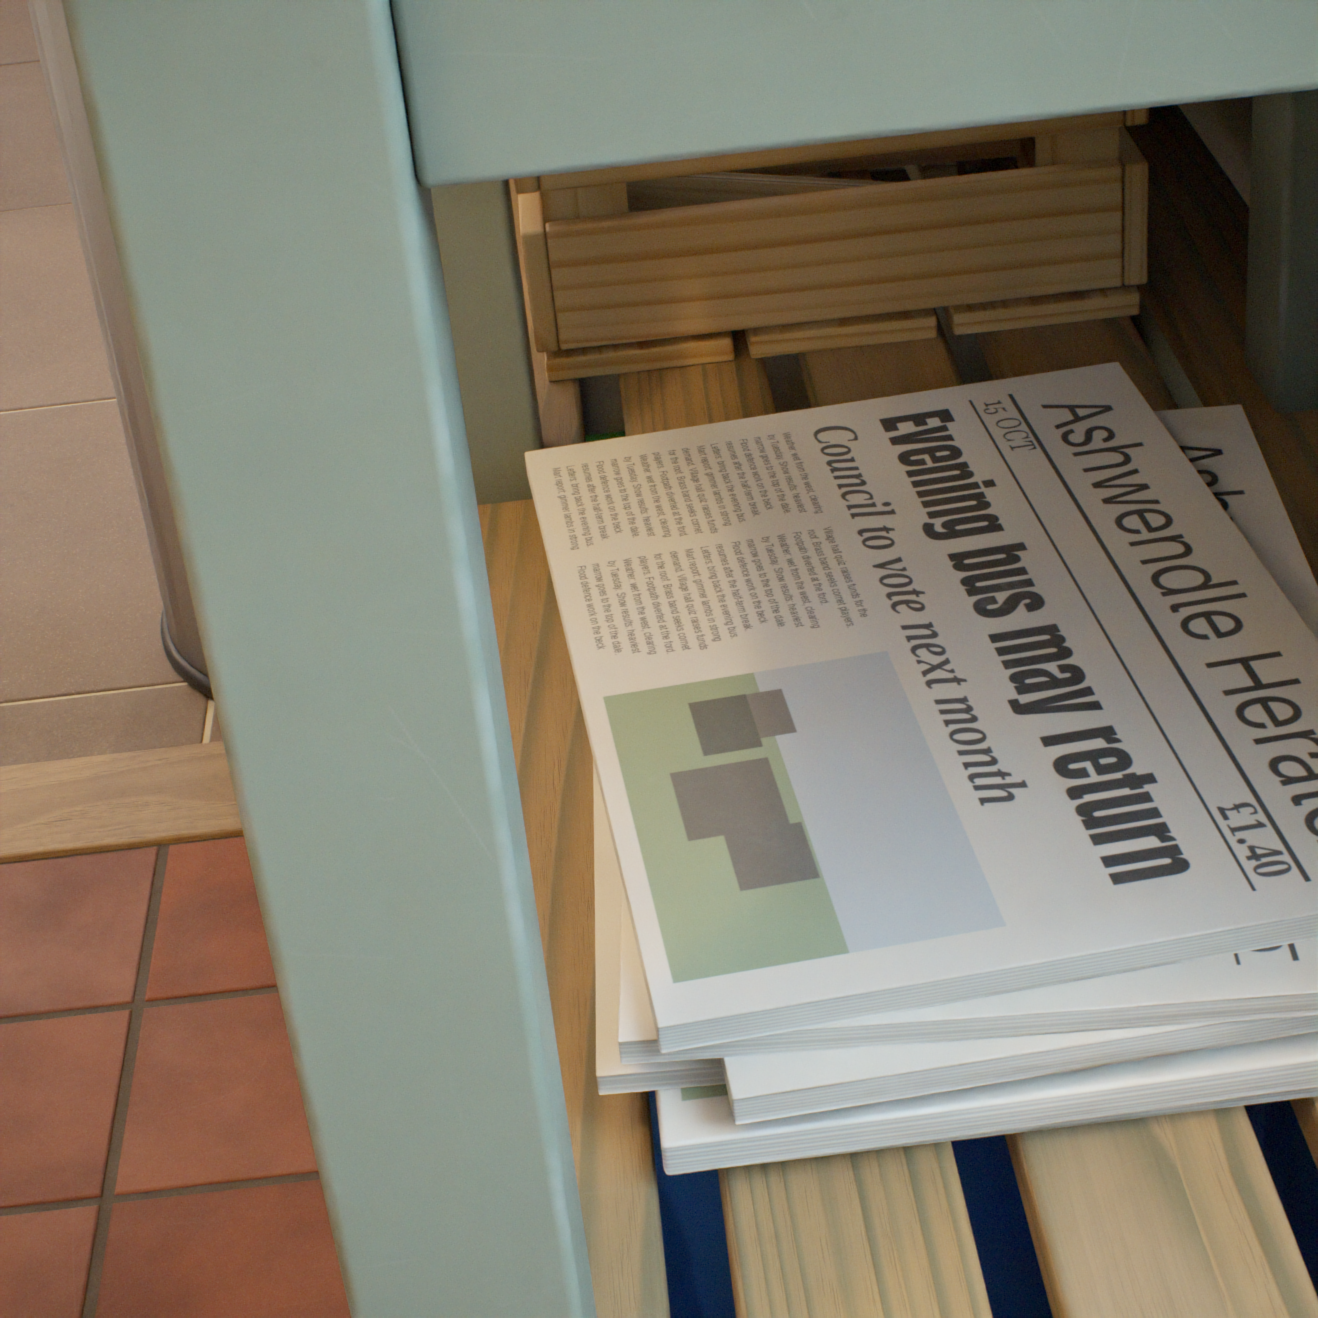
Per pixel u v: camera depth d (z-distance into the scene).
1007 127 0.907
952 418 0.796
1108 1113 0.581
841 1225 0.570
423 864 0.423
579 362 0.944
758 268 0.929
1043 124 0.907
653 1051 0.576
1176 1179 0.572
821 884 0.602
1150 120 1.115
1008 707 0.658
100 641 1.734
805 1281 0.557
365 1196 0.461
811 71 0.364
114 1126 1.319
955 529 0.738
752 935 0.589
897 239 0.927
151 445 1.572
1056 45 0.364
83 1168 1.291
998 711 0.657
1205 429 0.792
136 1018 1.392
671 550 0.743
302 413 0.378
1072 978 0.576
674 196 0.955
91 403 2.055
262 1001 1.392
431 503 0.387
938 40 0.363
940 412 0.801
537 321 0.934
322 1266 1.218
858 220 0.922
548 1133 0.457
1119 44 0.365
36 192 2.471
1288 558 0.723
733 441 0.797
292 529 0.388
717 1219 1.014
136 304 0.367
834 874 0.605
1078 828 0.612
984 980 0.572
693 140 0.368
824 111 0.367
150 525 1.635
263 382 0.375
